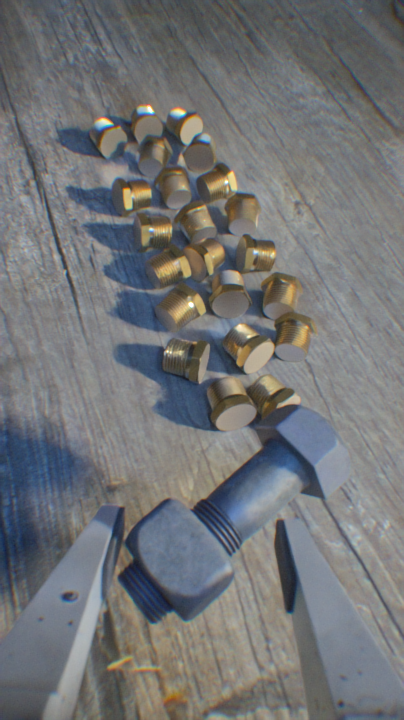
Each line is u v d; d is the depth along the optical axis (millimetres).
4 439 251
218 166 348
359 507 249
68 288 305
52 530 230
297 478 182
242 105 424
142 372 278
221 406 252
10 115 388
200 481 249
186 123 375
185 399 272
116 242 328
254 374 284
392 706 113
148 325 295
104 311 298
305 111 428
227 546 172
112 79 427
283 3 530
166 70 442
